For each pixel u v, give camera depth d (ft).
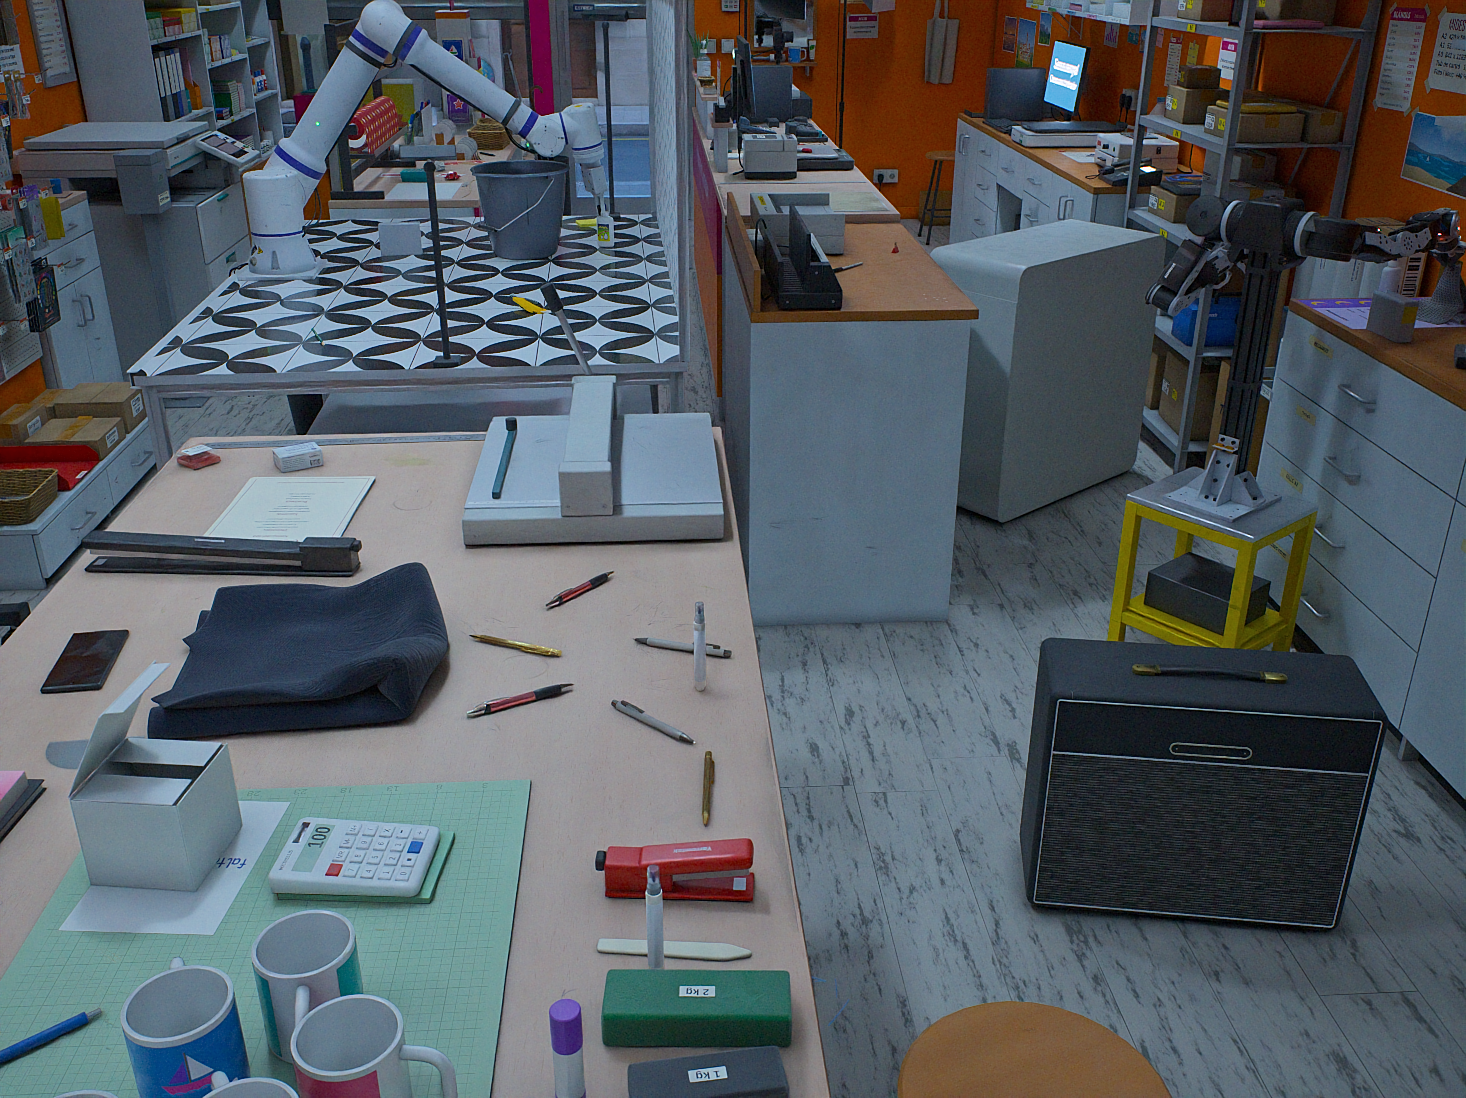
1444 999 8.147
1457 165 12.699
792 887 4.303
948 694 11.428
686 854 4.217
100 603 6.133
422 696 5.384
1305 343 11.739
